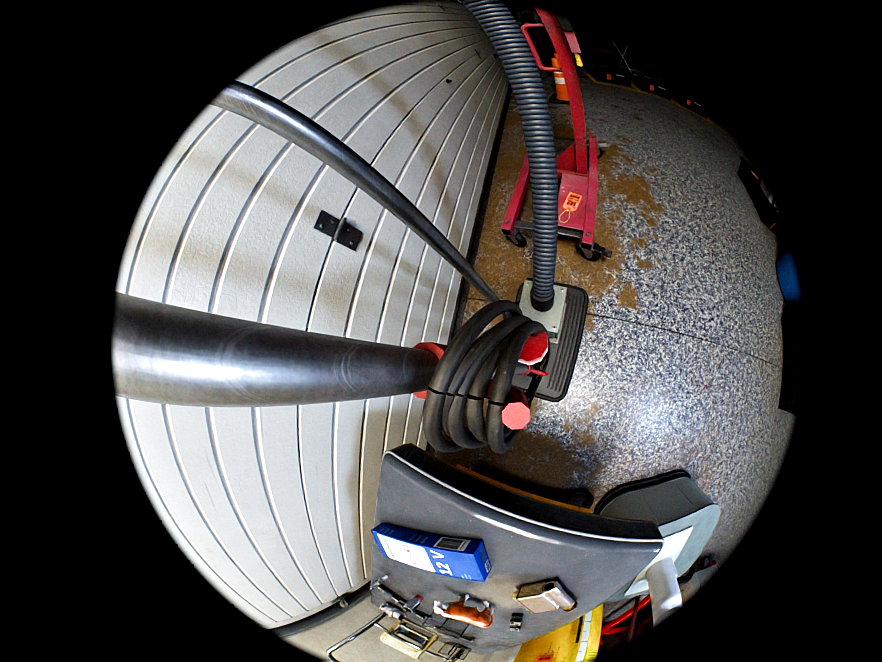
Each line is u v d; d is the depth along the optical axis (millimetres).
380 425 576
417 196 525
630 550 128
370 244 440
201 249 118
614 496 478
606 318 632
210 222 116
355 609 386
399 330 593
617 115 531
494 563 217
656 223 528
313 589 231
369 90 218
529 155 245
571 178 583
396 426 646
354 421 483
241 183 135
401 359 81
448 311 823
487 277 856
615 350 606
